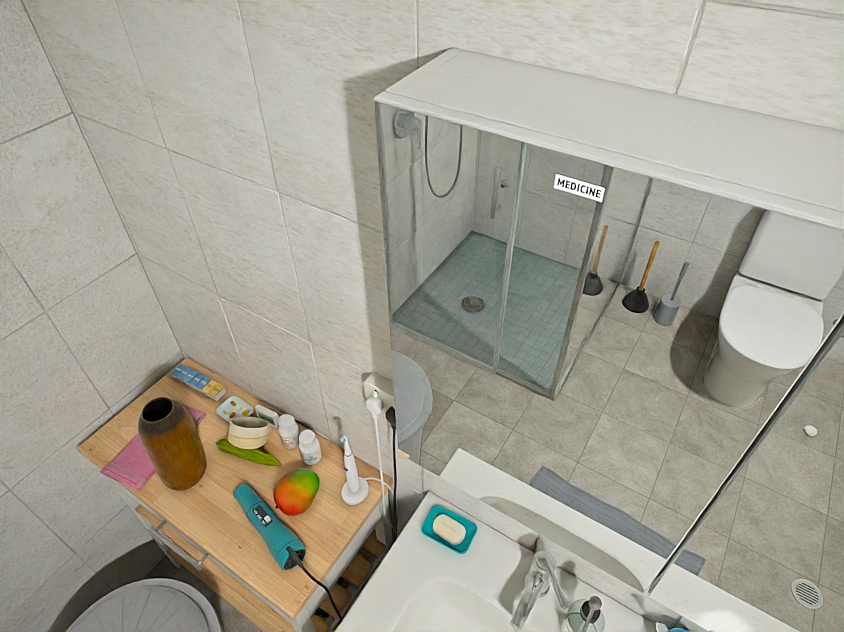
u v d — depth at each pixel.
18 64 1.140
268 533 1.324
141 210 1.366
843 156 0.463
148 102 1.073
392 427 1.198
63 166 1.289
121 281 1.532
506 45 0.619
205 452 1.548
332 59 0.765
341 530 1.384
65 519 1.671
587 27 0.562
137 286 1.582
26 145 1.208
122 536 1.904
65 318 1.433
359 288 1.053
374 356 1.169
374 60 0.728
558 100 0.547
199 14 0.855
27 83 1.166
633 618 1.186
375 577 1.255
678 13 0.513
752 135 0.491
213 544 1.365
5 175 1.195
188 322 1.633
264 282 1.241
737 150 0.473
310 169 0.927
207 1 0.830
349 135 0.832
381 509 1.535
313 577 1.256
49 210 1.299
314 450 1.474
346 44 0.737
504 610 1.204
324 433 1.567
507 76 0.590
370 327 1.112
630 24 0.540
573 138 0.493
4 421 1.397
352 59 0.746
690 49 0.526
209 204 1.172
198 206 1.202
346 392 1.340
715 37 0.508
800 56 0.482
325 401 1.436
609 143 0.485
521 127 0.513
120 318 1.574
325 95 0.811
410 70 0.707
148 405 1.341
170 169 1.175
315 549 1.352
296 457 1.531
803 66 0.485
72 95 1.217
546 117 0.522
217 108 0.967
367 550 1.683
